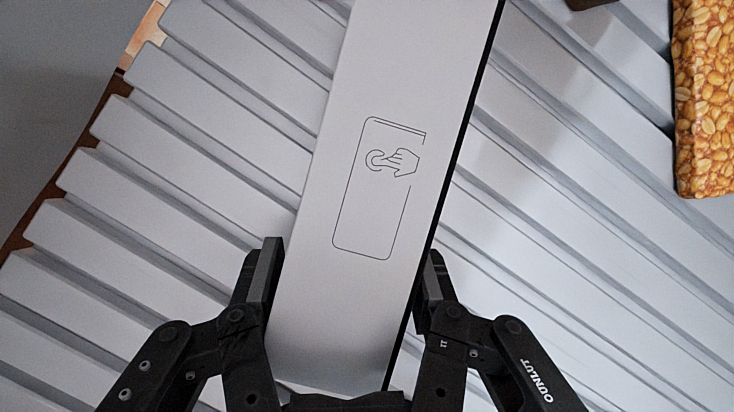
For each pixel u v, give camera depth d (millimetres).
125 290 179
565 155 194
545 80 188
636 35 190
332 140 112
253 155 177
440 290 120
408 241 117
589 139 207
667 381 218
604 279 216
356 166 113
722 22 178
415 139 114
